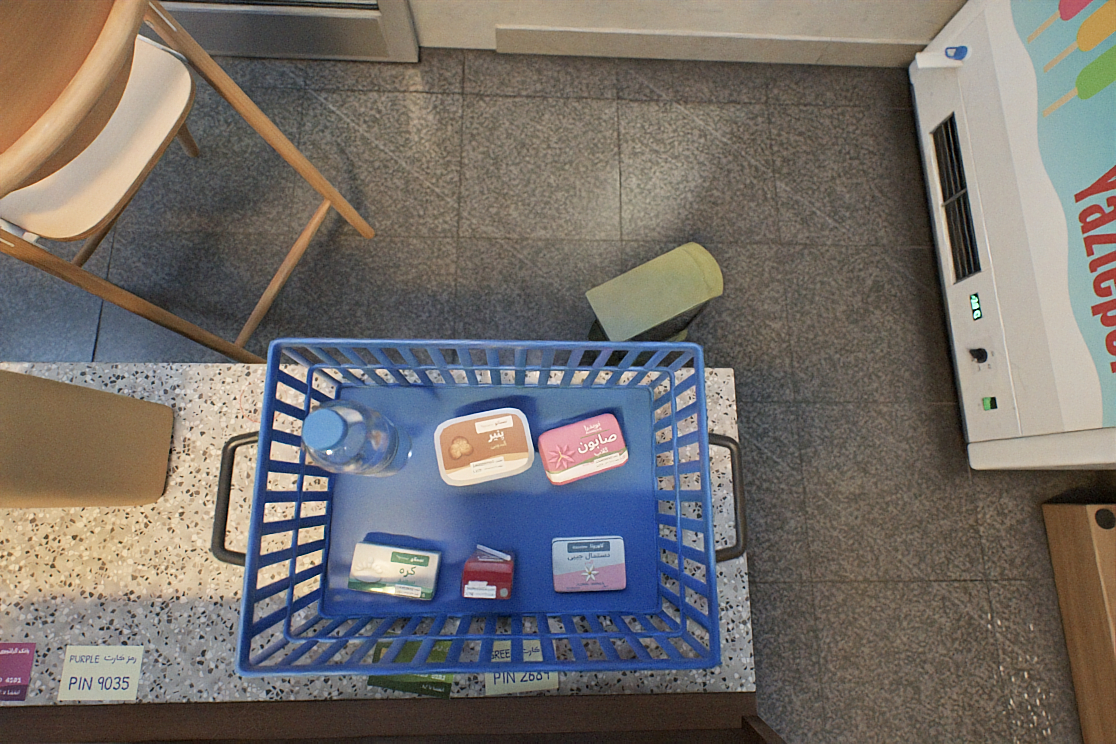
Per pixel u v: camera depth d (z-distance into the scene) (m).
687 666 0.481
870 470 1.404
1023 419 1.199
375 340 0.527
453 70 1.584
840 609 1.331
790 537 1.360
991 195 1.287
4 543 0.629
